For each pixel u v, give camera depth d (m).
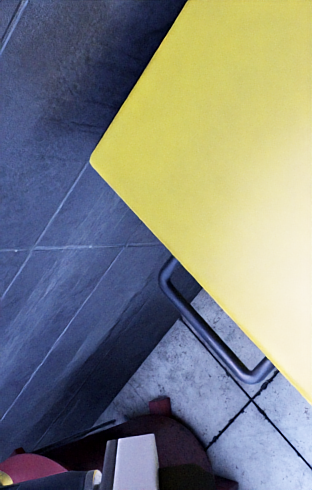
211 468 1.303
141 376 1.457
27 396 1.155
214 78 0.615
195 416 1.380
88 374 1.279
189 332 1.382
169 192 0.648
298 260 0.574
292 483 1.261
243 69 0.598
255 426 1.302
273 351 0.590
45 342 1.045
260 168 0.591
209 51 0.618
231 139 0.607
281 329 0.585
